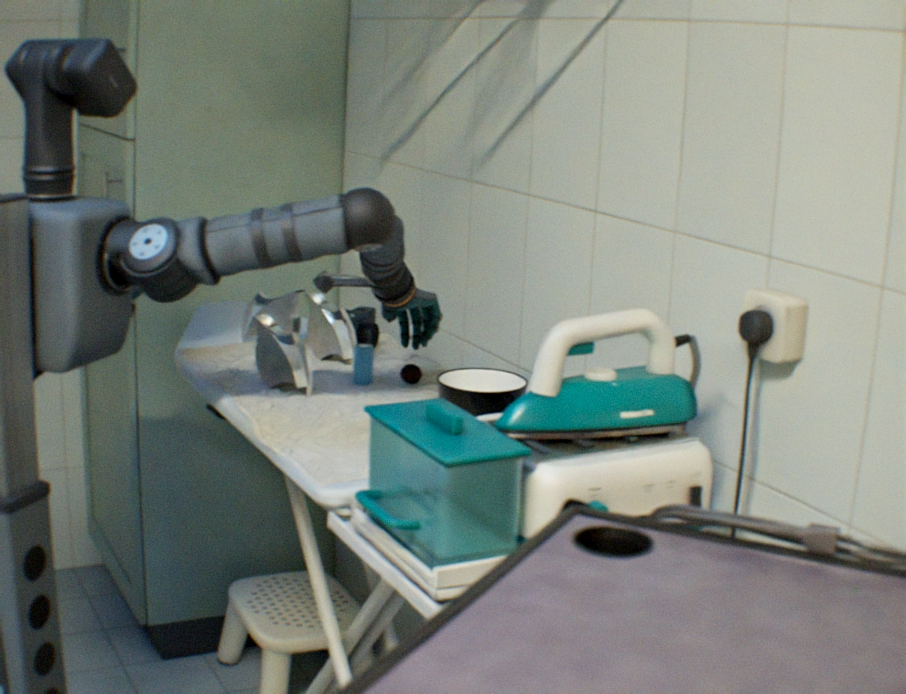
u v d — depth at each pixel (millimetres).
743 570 940
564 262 1975
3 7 2830
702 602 881
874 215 1379
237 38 2546
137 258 1522
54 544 3230
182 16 2476
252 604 2663
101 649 2830
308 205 1527
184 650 2828
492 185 2159
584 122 1892
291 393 1900
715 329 1655
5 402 1485
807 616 861
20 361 1505
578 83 1897
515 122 2074
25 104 1546
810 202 1472
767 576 930
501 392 1695
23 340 1506
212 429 2735
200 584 2809
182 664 2797
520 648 802
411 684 748
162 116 2510
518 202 2086
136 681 2697
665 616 857
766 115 1527
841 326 1442
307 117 2667
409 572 1336
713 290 1652
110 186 2689
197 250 1514
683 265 1706
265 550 2871
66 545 3248
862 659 794
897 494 1376
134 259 1523
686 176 1683
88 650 2818
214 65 2537
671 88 1694
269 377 1911
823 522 1491
